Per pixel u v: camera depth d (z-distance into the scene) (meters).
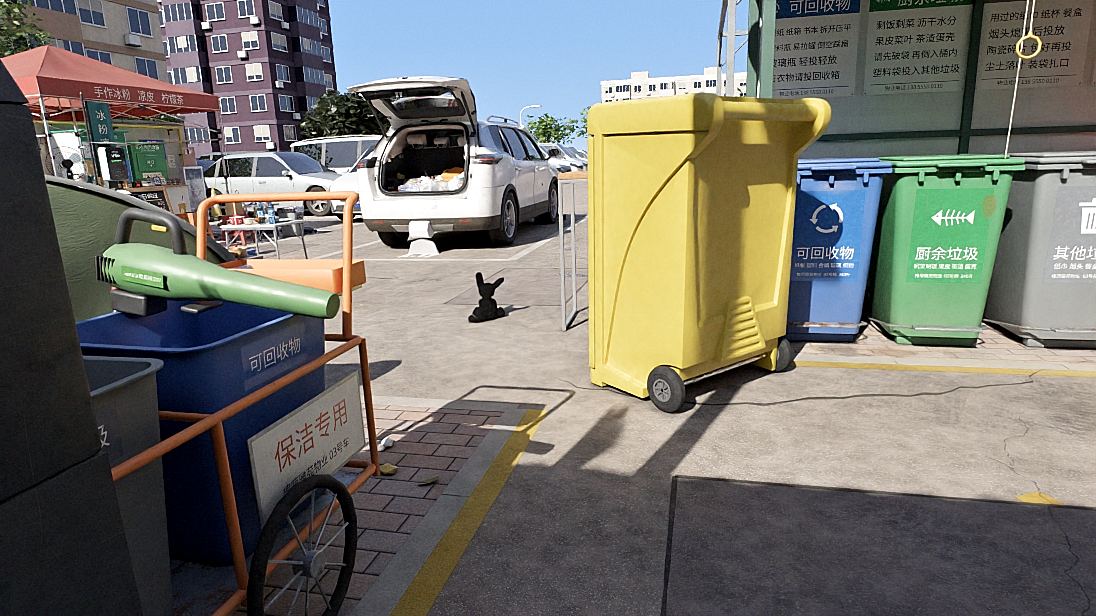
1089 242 3.197
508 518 1.971
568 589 1.635
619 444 2.449
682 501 2.028
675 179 2.508
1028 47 3.770
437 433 2.609
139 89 8.698
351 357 3.684
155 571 1.171
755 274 2.877
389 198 7.781
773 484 2.108
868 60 3.985
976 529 1.815
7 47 13.357
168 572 1.210
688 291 2.585
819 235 3.481
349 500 1.591
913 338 3.519
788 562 1.706
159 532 1.174
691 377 2.751
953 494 2.005
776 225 2.905
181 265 1.513
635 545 1.810
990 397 2.758
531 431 2.593
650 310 2.742
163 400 1.294
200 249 1.846
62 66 8.388
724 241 2.699
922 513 1.907
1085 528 1.795
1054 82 3.780
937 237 3.335
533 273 6.155
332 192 1.803
